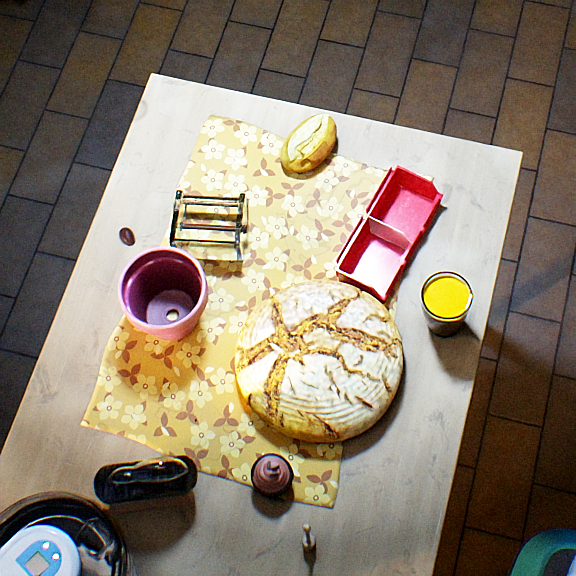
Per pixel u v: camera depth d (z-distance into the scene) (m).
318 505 2.068
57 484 2.097
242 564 2.025
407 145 2.405
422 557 2.024
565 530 2.605
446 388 2.163
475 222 2.320
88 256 2.305
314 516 2.061
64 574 1.789
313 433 2.083
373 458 2.106
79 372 2.194
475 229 2.313
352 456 2.109
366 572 2.015
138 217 2.342
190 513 2.068
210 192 2.363
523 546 2.611
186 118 2.447
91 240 2.321
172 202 2.356
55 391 2.178
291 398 2.093
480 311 2.232
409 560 2.022
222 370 2.188
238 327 2.228
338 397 2.089
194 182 2.374
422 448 2.112
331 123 2.376
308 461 2.105
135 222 2.337
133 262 2.161
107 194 2.368
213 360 2.198
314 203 2.347
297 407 2.087
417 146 2.403
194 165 2.393
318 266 2.283
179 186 2.371
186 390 2.172
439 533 2.042
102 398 2.168
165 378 2.184
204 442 2.125
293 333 2.142
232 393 2.167
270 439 2.125
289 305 2.175
